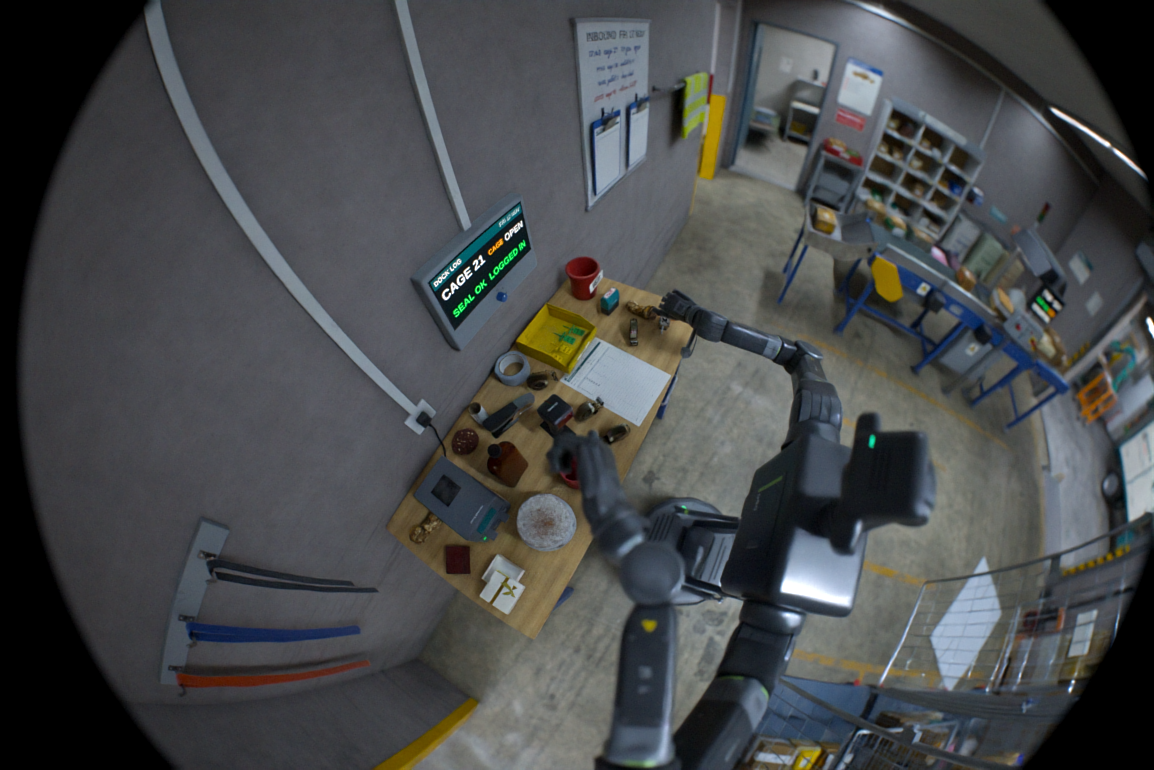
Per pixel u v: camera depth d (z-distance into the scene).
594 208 1.293
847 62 1.895
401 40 0.331
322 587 0.562
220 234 0.249
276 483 0.457
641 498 1.727
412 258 0.632
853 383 2.023
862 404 1.929
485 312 0.882
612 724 0.195
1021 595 0.782
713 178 3.623
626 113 1.130
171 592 0.177
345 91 0.317
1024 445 1.475
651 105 1.318
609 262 1.687
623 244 1.765
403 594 0.997
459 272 0.727
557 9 0.559
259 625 0.388
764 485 0.575
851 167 2.598
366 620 0.806
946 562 1.223
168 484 0.220
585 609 1.422
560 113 0.825
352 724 0.510
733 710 0.244
